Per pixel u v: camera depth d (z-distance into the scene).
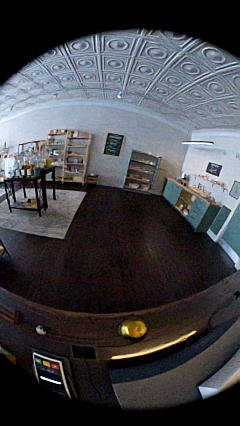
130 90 1.477
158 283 1.279
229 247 2.184
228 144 1.978
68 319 0.170
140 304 0.988
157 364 0.090
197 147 3.278
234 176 2.013
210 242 2.498
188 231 2.686
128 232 2.049
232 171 2.052
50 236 1.383
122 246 1.708
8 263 0.672
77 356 0.090
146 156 3.790
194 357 0.073
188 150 3.802
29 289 0.638
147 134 3.286
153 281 1.293
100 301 0.908
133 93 1.597
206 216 2.522
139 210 2.962
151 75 0.798
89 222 1.980
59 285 0.876
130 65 0.530
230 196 2.192
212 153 2.647
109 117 2.651
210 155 2.743
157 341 0.172
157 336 0.186
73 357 0.078
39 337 0.079
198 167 3.343
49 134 2.206
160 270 1.475
